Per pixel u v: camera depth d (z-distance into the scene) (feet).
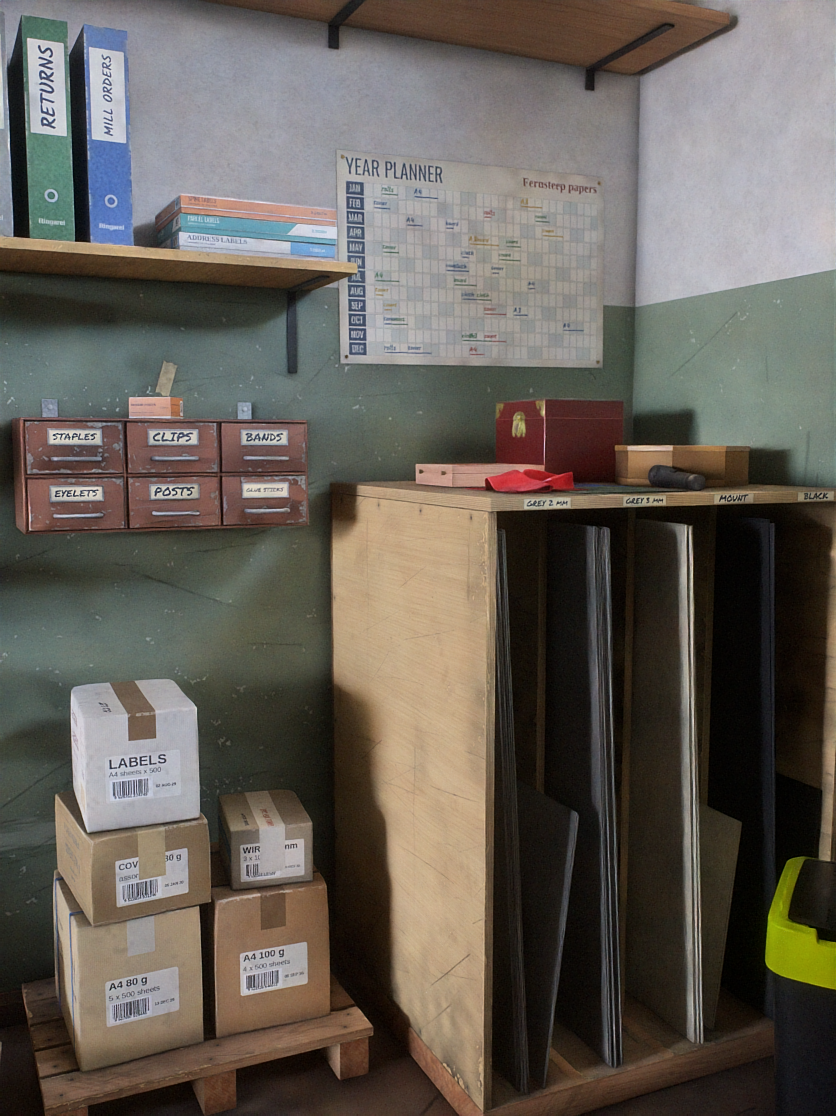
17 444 6.627
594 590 6.091
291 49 7.502
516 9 7.344
